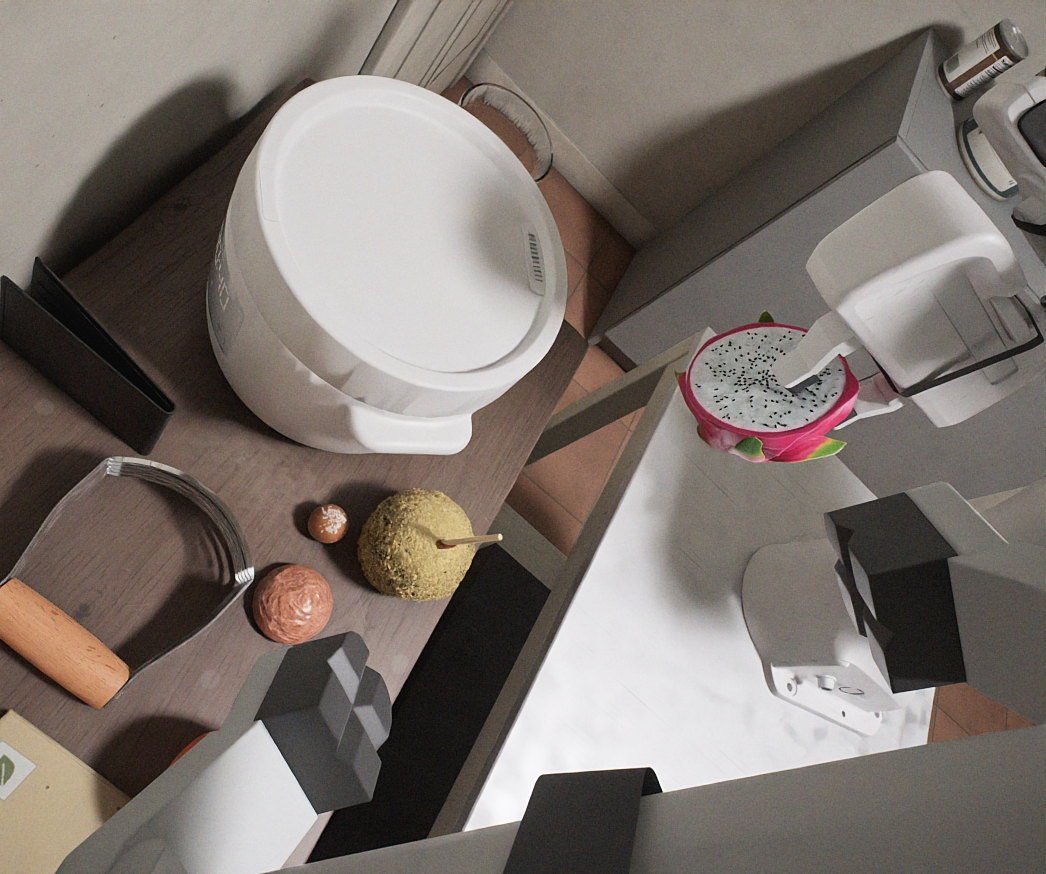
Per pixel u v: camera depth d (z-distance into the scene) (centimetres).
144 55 44.4
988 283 38.4
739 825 5.6
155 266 57.5
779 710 77.9
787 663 76.6
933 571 8.7
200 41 49.5
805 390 45.7
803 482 91.4
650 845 5.7
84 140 45.6
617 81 183.9
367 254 45.8
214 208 61.5
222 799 9.8
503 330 49.6
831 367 46.3
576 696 65.8
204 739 10.3
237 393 54.1
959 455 167.3
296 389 47.4
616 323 183.4
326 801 10.8
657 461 79.8
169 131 56.0
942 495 9.6
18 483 48.7
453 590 62.2
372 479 61.4
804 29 159.7
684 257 175.2
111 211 57.7
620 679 68.8
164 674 49.7
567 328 78.1
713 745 72.1
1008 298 40.0
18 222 46.1
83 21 36.8
